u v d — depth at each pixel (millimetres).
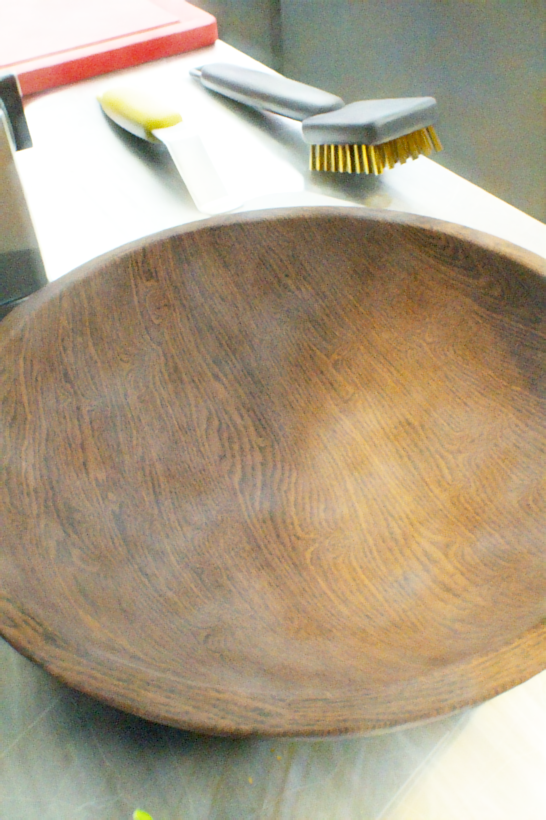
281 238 378
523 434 315
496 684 199
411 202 516
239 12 1713
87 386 340
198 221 377
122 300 359
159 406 354
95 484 316
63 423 325
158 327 366
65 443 321
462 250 353
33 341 328
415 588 283
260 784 256
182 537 311
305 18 1725
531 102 1398
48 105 672
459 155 1578
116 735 270
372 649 254
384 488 326
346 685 224
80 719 275
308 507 322
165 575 292
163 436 346
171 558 301
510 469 309
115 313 357
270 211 379
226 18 1699
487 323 346
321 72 1766
